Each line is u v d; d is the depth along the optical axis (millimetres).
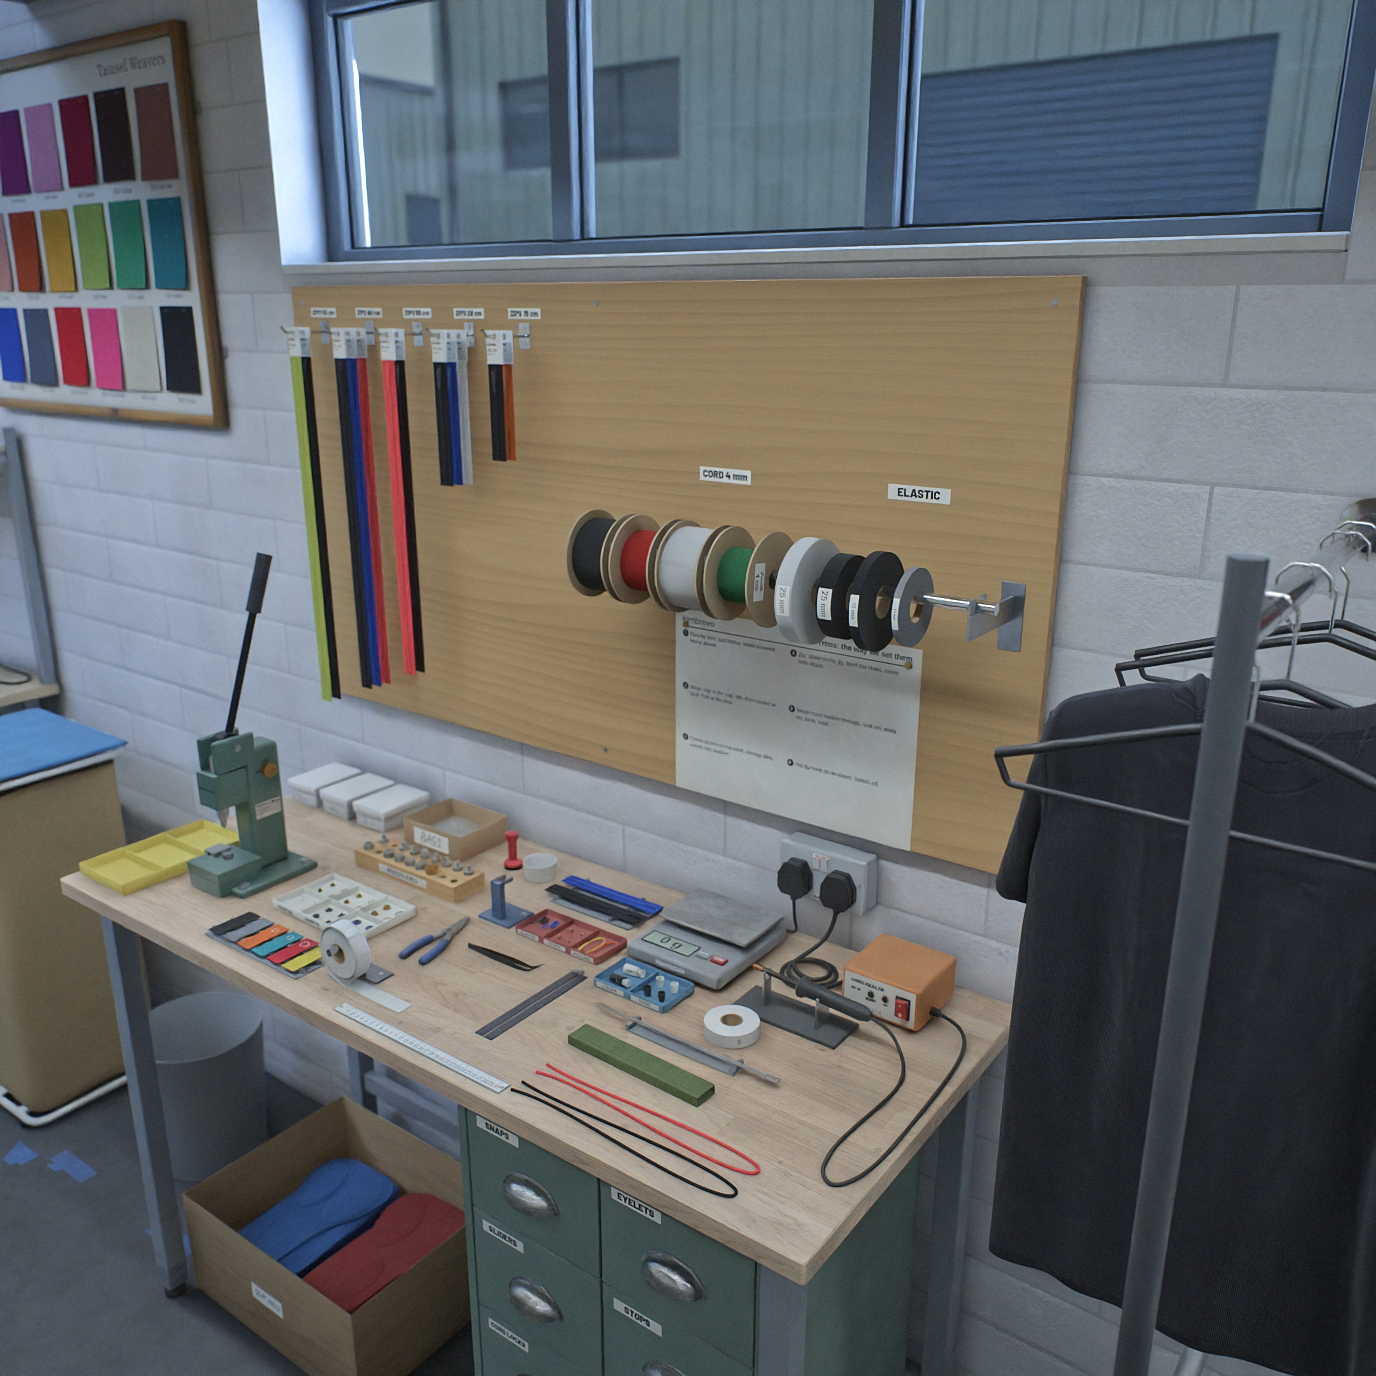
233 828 2293
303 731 2595
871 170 1658
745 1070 1567
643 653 1943
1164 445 1416
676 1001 1712
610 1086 1534
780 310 1647
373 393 2171
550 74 1933
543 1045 1619
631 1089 1528
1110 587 1493
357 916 1955
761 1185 1361
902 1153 1420
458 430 1999
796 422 1675
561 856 2180
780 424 1690
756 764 1861
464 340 1971
